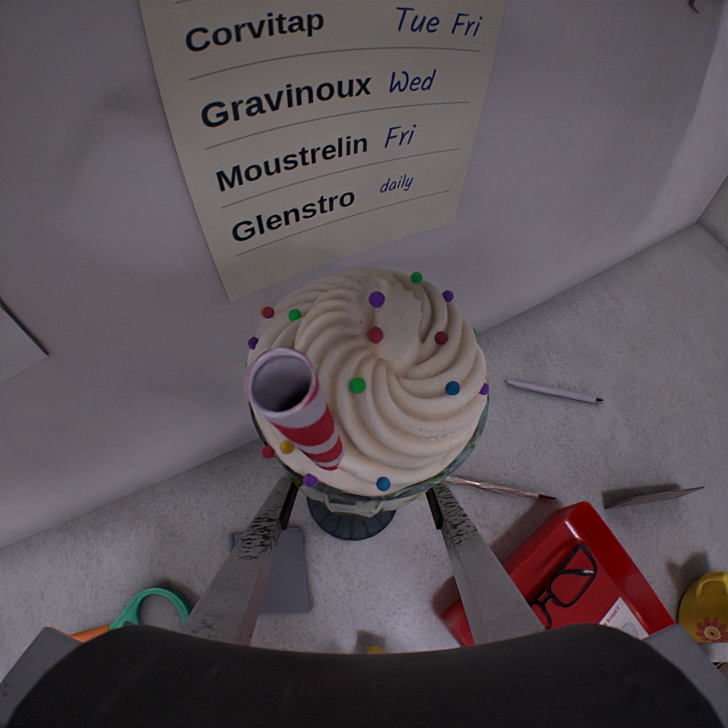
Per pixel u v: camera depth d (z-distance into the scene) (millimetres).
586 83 160
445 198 196
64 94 62
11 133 59
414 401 84
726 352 451
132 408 200
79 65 59
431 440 87
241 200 134
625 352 425
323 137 129
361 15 89
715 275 583
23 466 170
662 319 471
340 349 81
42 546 239
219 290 170
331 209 164
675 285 528
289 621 247
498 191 217
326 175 146
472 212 223
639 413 374
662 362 422
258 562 91
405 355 91
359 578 273
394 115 135
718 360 438
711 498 309
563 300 465
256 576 85
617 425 364
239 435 310
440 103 138
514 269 328
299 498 308
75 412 170
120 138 87
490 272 307
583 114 185
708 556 267
